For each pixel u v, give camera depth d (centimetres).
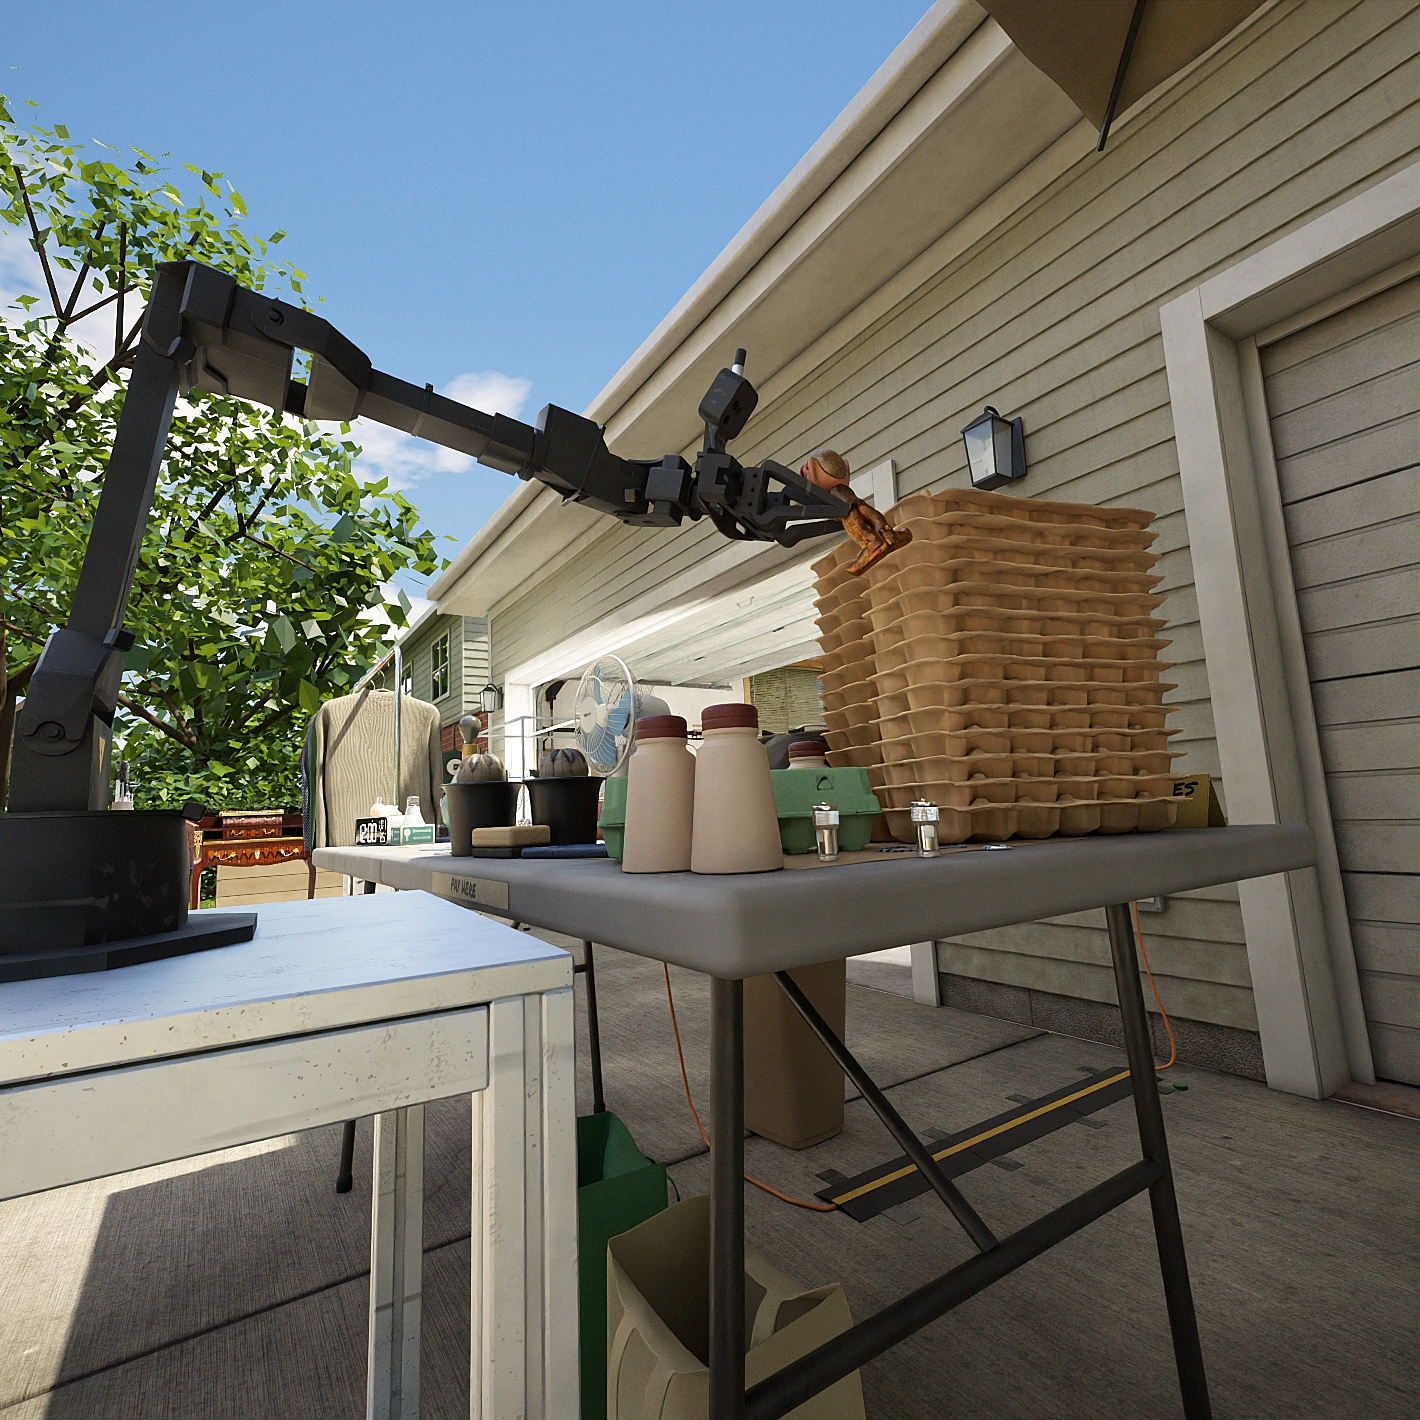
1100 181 248.2
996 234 280.3
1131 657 75.2
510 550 622.4
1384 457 202.7
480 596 744.2
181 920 47.1
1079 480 250.2
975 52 235.5
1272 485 219.1
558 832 89.1
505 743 724.0
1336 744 208.5
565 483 67.7
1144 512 74.4
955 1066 221.8
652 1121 192.0
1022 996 261.5
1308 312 213.9
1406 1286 118.6
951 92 242.7
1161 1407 97.0
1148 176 235.6
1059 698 71.4
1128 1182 76.4
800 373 371.7
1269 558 218.9
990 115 250.0
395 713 288.2
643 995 326.6
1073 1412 96.6
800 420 373.4
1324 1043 193.8
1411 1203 141.6
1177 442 221.4
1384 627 201.1
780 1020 173.4
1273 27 209.9
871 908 41.5
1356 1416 95.0
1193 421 218.0
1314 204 198.8
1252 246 211.2
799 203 296.3
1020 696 69.7
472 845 91.1
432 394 59.9
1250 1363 103.8
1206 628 212.8
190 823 475.2
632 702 153.8
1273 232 207.2
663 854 49.8
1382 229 186.0
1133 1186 76.4
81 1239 150.7
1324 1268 123.5
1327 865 205.1
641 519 69.4
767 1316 79.4
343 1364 111.3
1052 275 261.3
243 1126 28.8
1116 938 82.8
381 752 312.6
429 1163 174.8
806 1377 52.4
